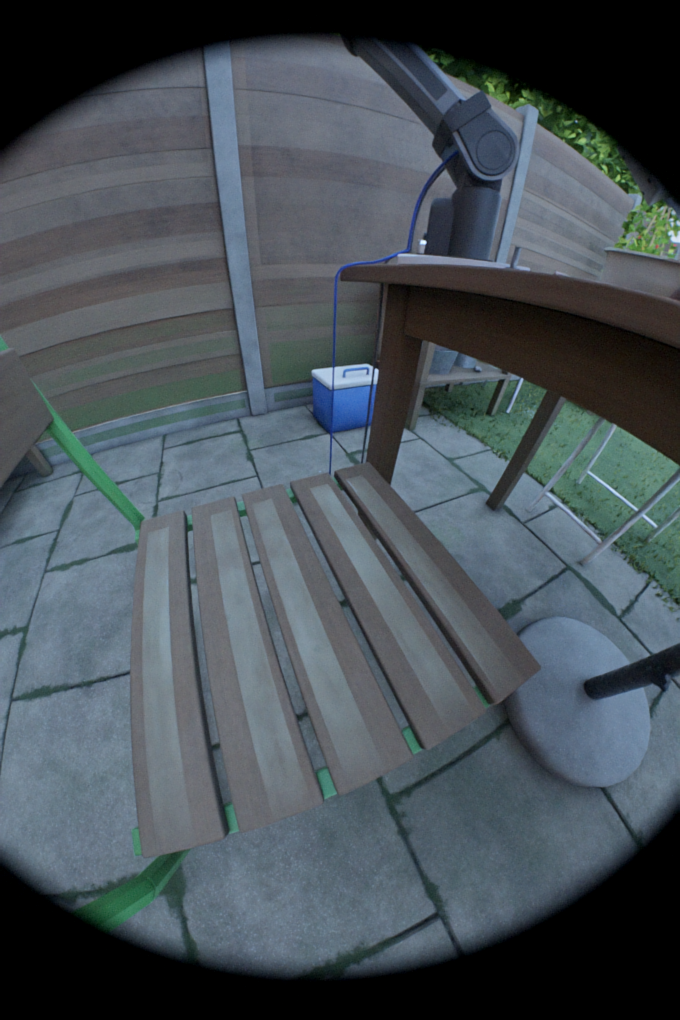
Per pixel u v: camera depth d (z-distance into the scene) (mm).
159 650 222
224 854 339
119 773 422
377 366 1531
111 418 1267
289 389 1557
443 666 209
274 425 1480
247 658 220
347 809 399
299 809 142
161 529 330
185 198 781
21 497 1092
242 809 141
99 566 812
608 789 344
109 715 504
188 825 131
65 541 889
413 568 283
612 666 483
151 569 286
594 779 341
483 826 352
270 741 174
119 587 757
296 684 577
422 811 386
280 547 308
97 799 379
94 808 366
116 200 697
